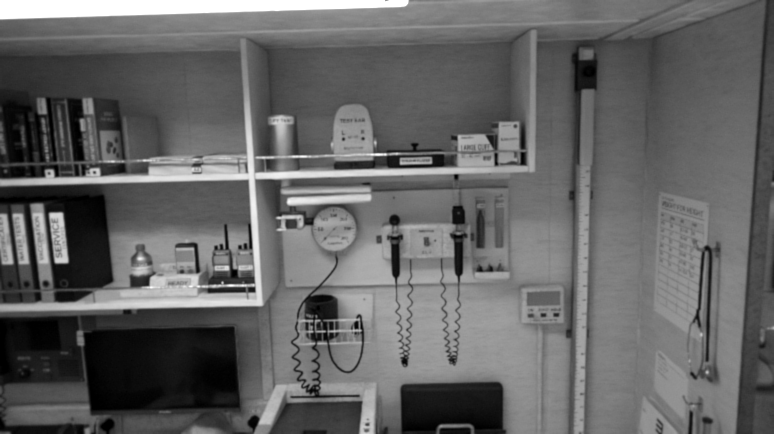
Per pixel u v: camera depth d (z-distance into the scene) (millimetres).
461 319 2051
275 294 2030
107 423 2027
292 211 1735
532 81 1645
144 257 1850
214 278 1851
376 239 1988
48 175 1728
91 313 1782
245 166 1734
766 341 2041
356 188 1766
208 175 1699
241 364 2084
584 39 1875
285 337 2067
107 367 1903
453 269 2005
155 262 2028
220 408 1923
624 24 1610
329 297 2009
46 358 1975
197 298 1792
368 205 1973
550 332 2056
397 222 1873
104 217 1978
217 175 1699
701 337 1548
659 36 1833
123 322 2063
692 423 1638
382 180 1964
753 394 1436
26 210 1754
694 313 1654
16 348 1969
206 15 1332
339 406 1924
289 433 1707
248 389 2098
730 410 1491
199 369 1902
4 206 1741
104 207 1980
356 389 1966
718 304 1535
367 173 1694
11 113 1767
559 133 1949
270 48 1887
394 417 2111
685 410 1724
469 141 1712
